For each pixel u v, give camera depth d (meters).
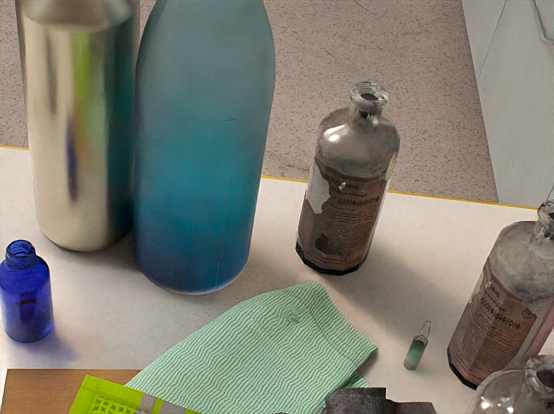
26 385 0.569
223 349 0.582
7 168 0.702
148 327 0.616
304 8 2.515
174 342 0.611
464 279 0.685
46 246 0.653
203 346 0.580
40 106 0.557
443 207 0.737
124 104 0.568
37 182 0.614
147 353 0.602
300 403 0.579
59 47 0.518
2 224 0.662
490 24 2.132
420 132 2.209
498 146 1.959
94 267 0.646
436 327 0.650
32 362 0.585
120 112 0.569
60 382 0.573
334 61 2.363
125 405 0.551
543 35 1.653
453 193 2.074
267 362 0.590
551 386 0.446
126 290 0.636
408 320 0.651
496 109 2.005
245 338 0.590
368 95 0.587
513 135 1.864
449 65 2.419
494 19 2.103
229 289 0.649
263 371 0.586
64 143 0.571
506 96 1.942
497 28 2.070
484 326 0.576
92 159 0.583
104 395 0.551
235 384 0.577
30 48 0.529
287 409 0.574
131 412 0.549
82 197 0.606
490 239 0.719
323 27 2.463
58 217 0.623
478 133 2.236
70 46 0.517
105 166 0.592
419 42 2.475
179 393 0.565
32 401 0.562
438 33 2.517
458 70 2.409
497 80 2.023
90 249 0.646
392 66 2.382
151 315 0.624
